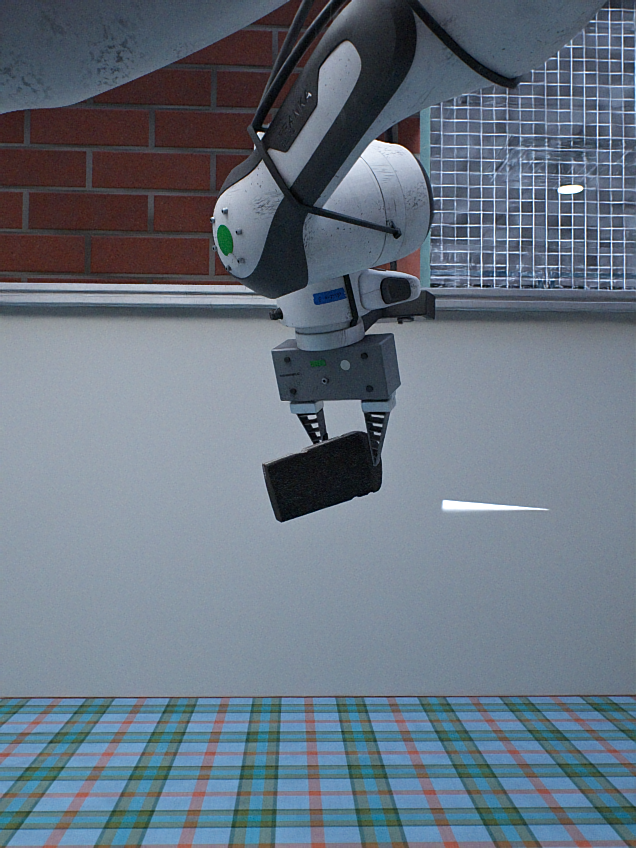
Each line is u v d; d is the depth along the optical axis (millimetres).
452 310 1289
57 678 1254
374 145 664
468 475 1285
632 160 3893
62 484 1265
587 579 1285
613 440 1295
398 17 470
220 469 1274
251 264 616
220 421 1277
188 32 183
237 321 1283
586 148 3873
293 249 601
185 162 1481
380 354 762
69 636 1257
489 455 1288
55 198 1466
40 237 1462
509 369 1294
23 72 177
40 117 1470
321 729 1112
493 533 1283
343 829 811
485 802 877
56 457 1267
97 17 170
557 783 930
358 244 638
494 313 1297
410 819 835
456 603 1277
